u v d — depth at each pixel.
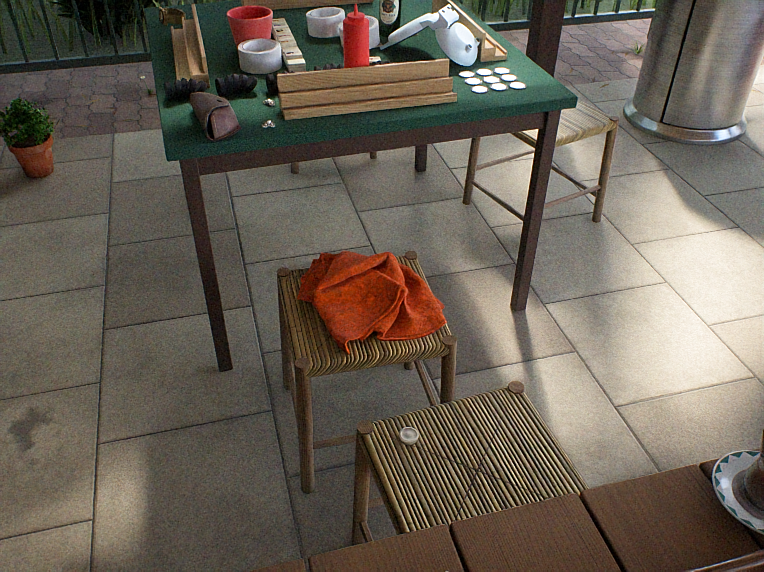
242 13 1.753
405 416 1.214
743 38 2.555
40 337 1.884
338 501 1.499
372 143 1.533
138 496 1.503
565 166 2.641
